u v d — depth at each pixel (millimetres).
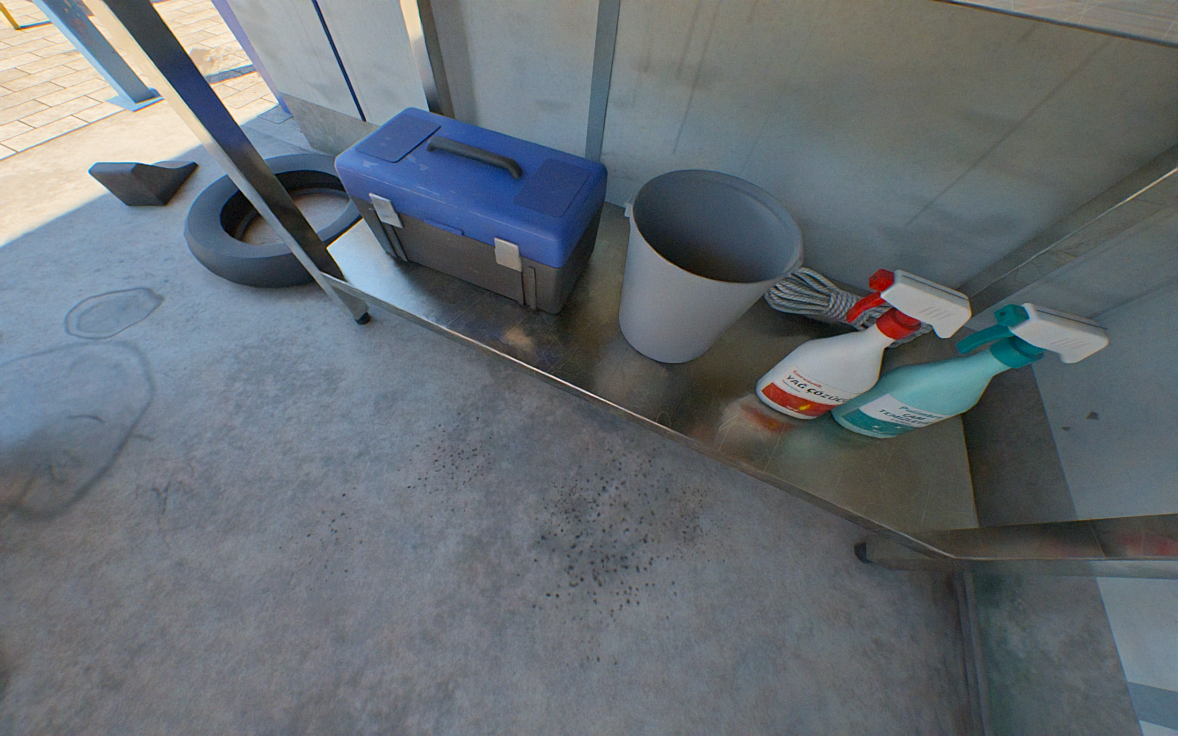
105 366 709
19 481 594
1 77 1247
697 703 500
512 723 478
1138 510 458
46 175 994
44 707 460
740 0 480
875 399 474
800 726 494
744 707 501
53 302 780
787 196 646
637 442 693
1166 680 390
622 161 728
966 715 510
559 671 509
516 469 653
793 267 401
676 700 500
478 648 517
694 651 530
